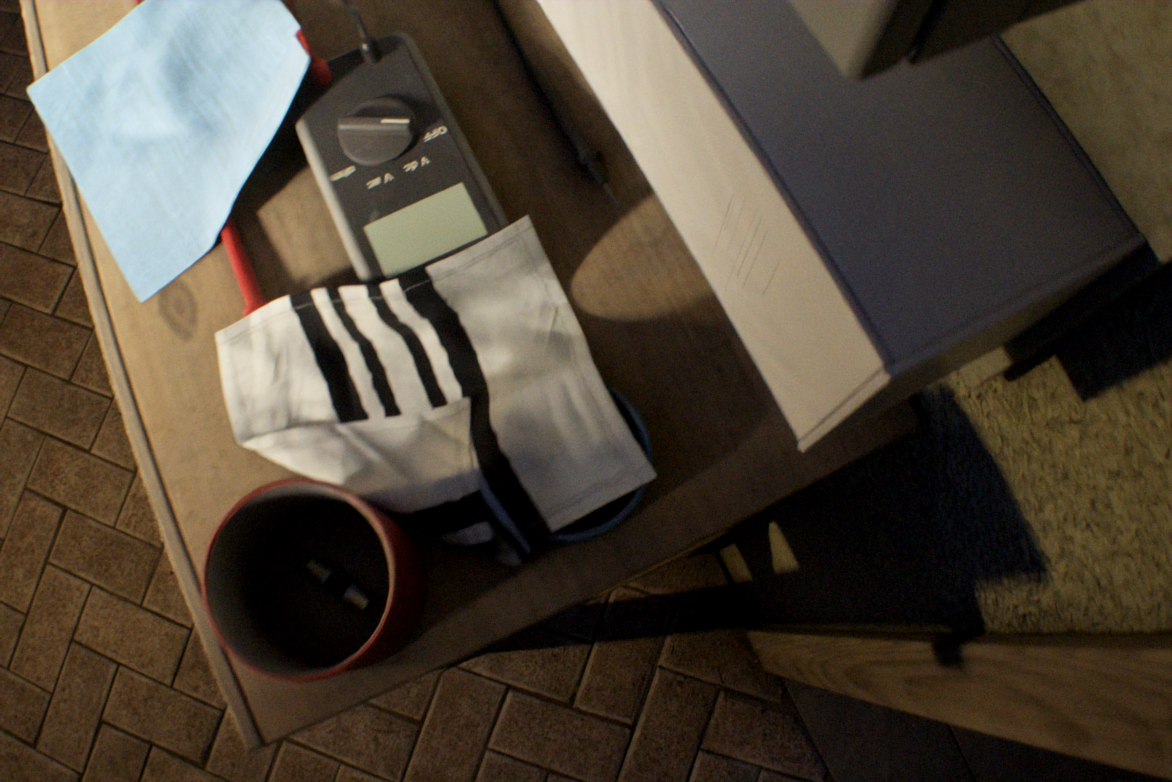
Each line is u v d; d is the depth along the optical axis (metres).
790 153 0.234
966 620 0.523
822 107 0.238
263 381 0.459
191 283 0.480
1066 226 0.228
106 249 0.487
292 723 0.417
